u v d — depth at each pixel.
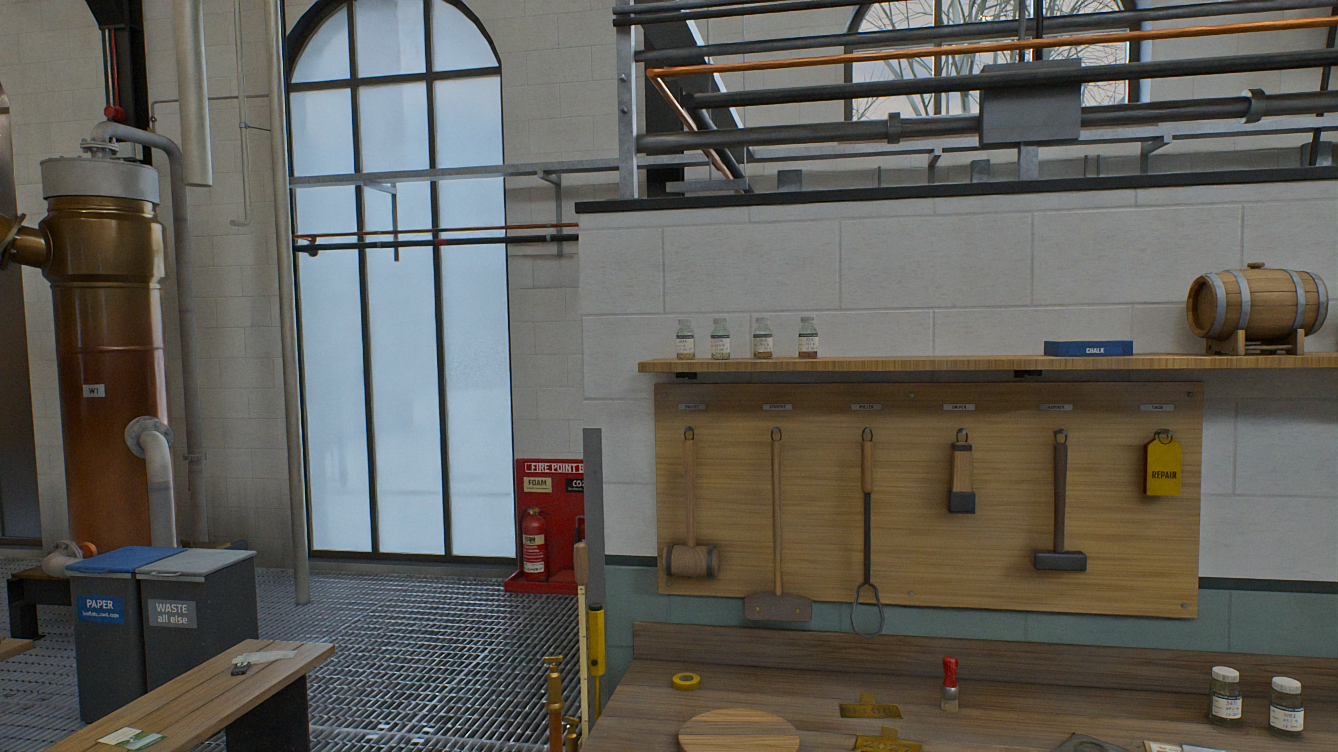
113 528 4.860
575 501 5.730
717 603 2.218
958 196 2.023
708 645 2.200
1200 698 1.955
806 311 2.114
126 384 4.857
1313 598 1.940
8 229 4.589
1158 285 1.953
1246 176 1.893
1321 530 1.926
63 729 3.772
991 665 2.064
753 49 2.199
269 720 3.407
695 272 2.161
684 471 2.127
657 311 2.188
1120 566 1.996
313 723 3.819
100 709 3.772
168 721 2.860
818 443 2.112
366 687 4.175
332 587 5.828
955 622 2.102
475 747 3.543
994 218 2.011
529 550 5.604
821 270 2.099
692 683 2.042
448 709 3.934
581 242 2.213
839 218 2.081
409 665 4.424
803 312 2.115
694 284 2.164
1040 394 2.001
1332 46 4.340
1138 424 1.964
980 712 1.905
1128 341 1.860
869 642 2.118
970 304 2.036
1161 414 1.952
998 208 2.007
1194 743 1.750
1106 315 1.979
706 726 1.819
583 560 1.886
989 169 5.012
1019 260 2.007
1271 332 1.773
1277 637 1.961
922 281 2.054
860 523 2.107
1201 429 1.938
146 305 4.941
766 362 1.944
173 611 3.655
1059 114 2.002
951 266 2.038
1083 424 1.987
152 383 4.982
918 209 2.043
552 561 5.797
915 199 2.042
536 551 5.603
